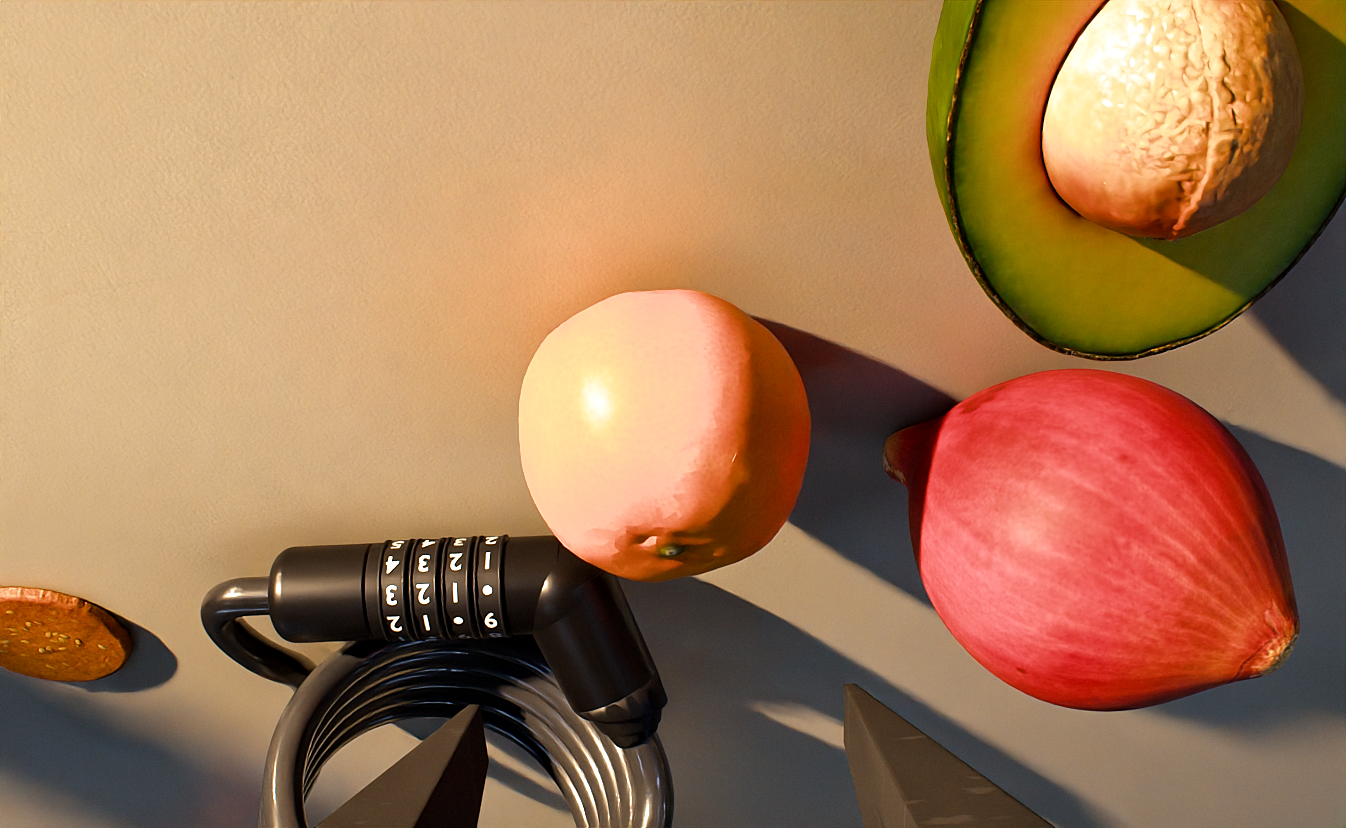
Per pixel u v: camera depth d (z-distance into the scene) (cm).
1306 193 20.7
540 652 36.6
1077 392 25.9
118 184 24.7
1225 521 24.1
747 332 25.1
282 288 27.0
